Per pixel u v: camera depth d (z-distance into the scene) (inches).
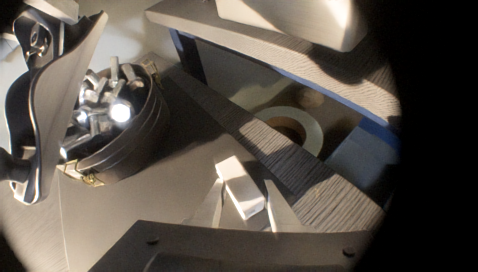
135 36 18.83
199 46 23.92
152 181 10.14
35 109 4.13
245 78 32.97
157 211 9.05
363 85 5.56
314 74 7.10
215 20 11.03
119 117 8.98
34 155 4.64
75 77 5.16
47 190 4.35
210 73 27.65
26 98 5.36
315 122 31.46
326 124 33.62
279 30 7.26
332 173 7.69
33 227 10.84
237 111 11.41
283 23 6.88
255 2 7.26
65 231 9.85
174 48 22.13
